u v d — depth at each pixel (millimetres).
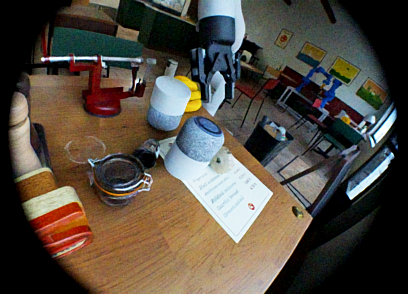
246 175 482
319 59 4795
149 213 290
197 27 377
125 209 278
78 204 123
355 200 1340
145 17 3743
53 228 105
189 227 300
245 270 274
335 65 4507
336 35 4328
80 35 756
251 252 306
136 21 4826
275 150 1575
